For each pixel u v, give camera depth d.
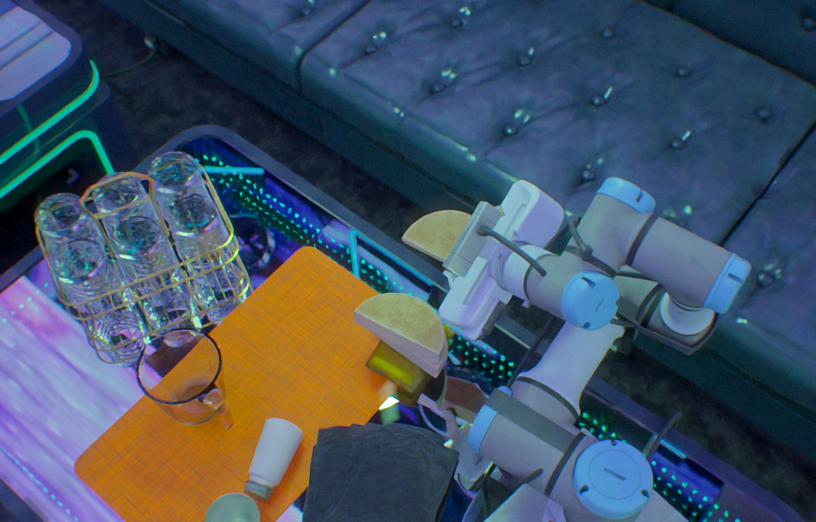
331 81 1.971
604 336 1.167
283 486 1.291
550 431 1.100
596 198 1.014
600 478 1.061
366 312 1.319
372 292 1.457
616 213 0.992
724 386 1.841
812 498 1.876
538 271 1.020
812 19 1.894
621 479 1.059
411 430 1.299
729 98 1.894
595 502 1.047
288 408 1.354
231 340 1.417
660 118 1.866
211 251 1.395
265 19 2.048
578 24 2.015
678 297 1.006
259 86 2.295
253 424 1.342
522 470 1.108
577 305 0.972
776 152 1.816
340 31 2.022
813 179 1.773
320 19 2.044
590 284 0.980
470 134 1.855
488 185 1.820
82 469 1.312
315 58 1.982
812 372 1.570
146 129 2.453
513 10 2.044
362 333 1.418
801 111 1.868
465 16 2.069
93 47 2.623
